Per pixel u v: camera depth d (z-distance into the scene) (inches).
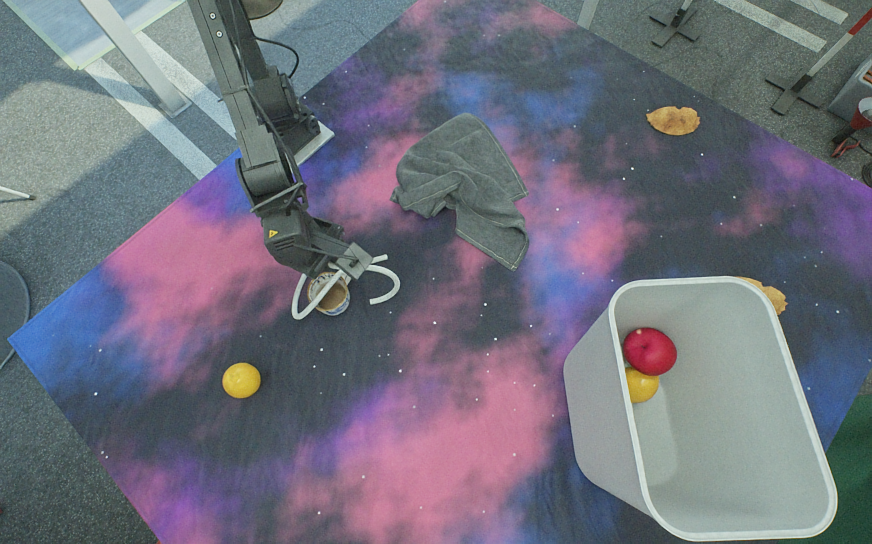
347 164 39.06
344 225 36.87
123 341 33.76
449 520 28.81
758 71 82.25
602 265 34.98
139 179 77.24
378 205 37.47
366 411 31.44
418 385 32.00
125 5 93.06
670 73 82.66
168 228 37.23
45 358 33.44
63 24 91.47
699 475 26.57
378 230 36.62
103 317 34.51
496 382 31.93
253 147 22.96
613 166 38.27
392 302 34.33
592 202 37.04
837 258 34.66
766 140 38.82
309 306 31.12
